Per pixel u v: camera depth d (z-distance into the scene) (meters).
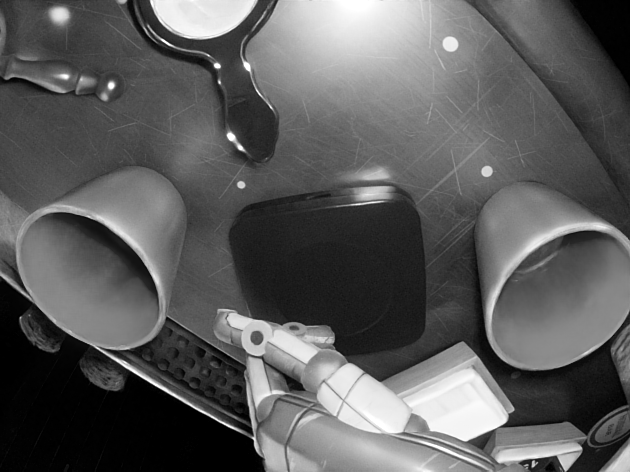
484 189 0.294
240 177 0.301
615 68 0.223
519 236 0.223
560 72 0.227
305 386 0.189
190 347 0.420
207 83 0.265
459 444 0.156
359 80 0.260
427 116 0.270
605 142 0.249
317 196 0.291
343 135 0.281
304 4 0.235
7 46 0.243
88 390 1.709
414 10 0.232
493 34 0.235
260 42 0.249
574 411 0.429
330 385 0.180
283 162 0.293
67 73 0.230
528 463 0.423
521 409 0.424
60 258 0.274
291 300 0.315
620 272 0.230
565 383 0.401
